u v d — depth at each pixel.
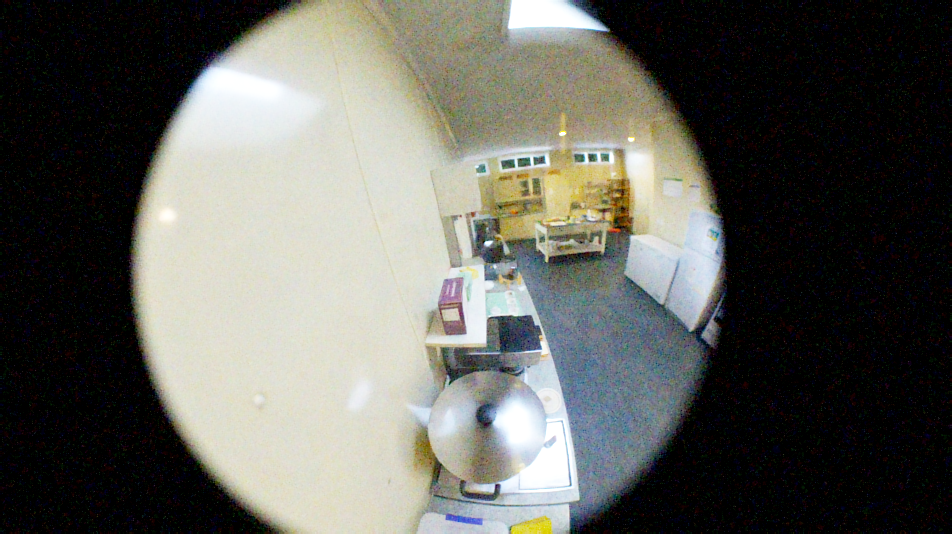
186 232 0.063
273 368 0.131
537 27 0.355
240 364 0.098
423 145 0.788
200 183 0.069
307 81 0.158
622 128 1.635
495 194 5.195
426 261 0.643
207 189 0.077
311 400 0.162
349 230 0.281
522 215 5.107
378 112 0.381
